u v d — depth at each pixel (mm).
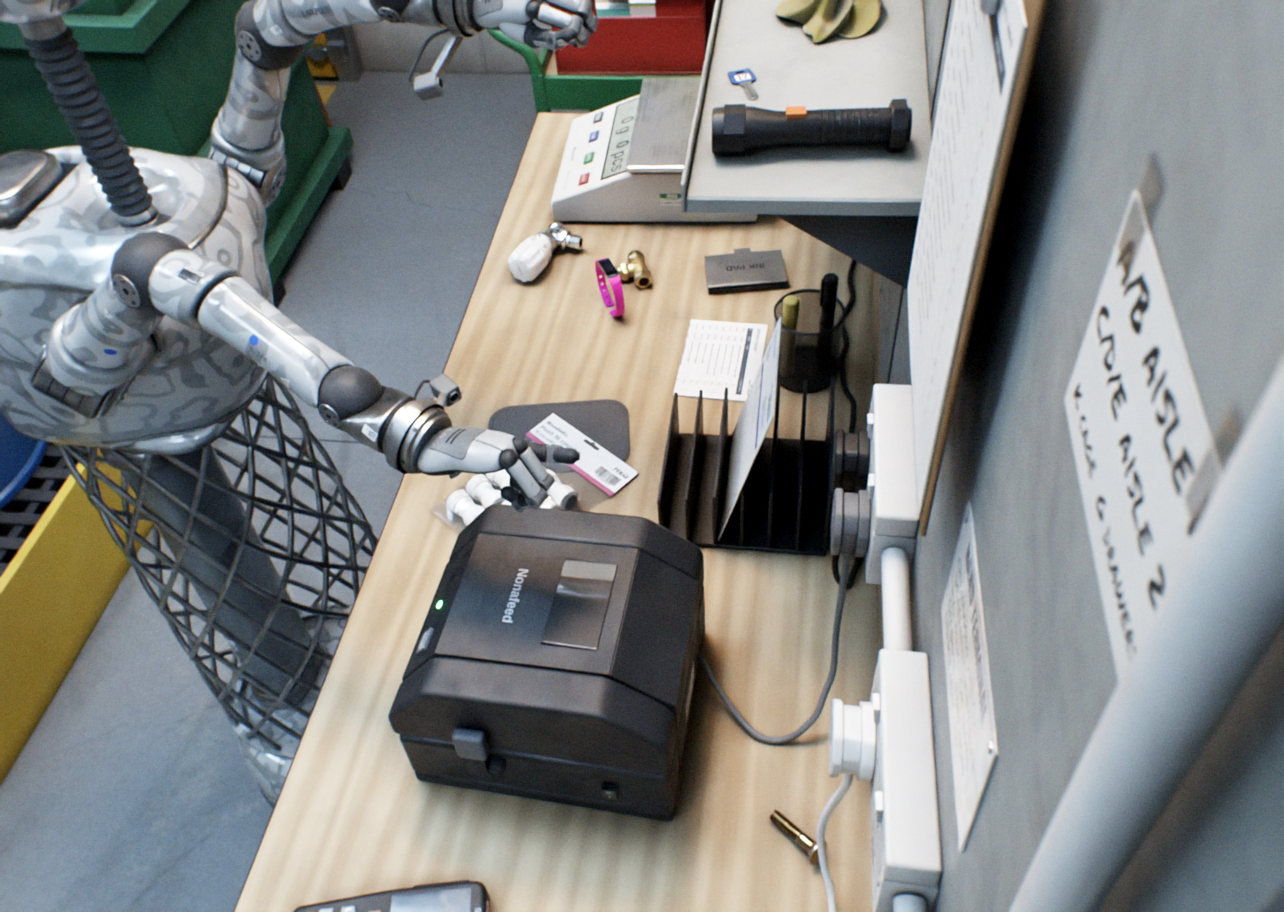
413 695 905
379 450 897
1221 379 263
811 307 1454
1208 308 274
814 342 1406
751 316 1452
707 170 875
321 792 1029
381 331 2902
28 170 1210
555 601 937
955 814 595
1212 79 284
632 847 968
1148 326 315
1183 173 299
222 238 1207
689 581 982
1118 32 373
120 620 2310
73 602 2218
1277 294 237
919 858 633
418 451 878
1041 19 404
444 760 976
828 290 1272
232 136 1281
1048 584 415
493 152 3473
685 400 1351
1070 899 309
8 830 2010
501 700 879
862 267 1503
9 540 2088
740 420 1229
